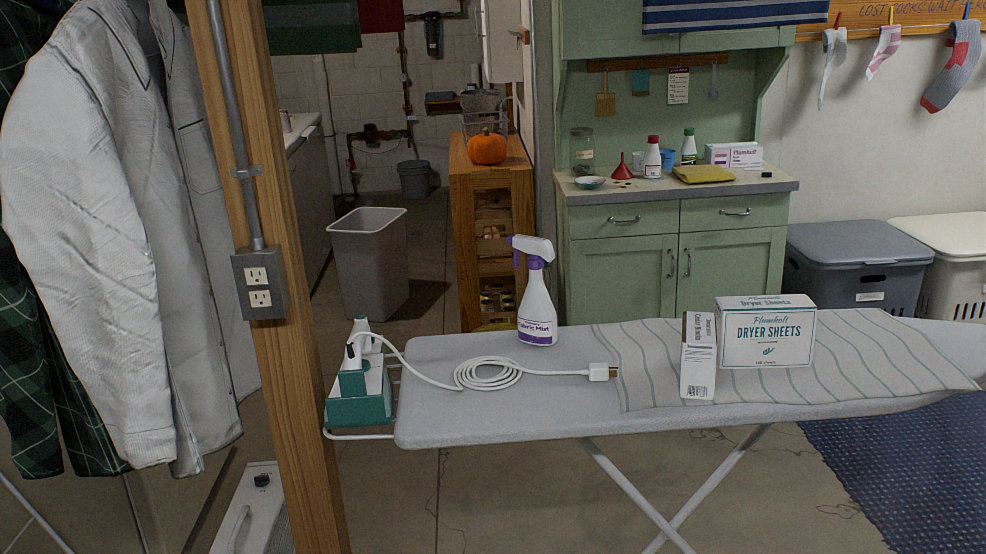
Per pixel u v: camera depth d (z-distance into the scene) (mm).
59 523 2043
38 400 1010
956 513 2233
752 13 1976
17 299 962
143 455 1059
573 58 2407
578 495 2414
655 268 2619
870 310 1547
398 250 3793
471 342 1516
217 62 1067
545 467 2561
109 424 1070
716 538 2198
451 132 3625
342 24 1607
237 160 1119
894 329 1462
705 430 2712
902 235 2735
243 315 1183
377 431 2826
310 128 4262
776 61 2531
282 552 1626
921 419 2693
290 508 1394
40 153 914
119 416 1042
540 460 2599
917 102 2810
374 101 5850
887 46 2655
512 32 2878
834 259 2562
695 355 1234
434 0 5584
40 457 1033
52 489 2000
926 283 2720
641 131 2787
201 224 1309
